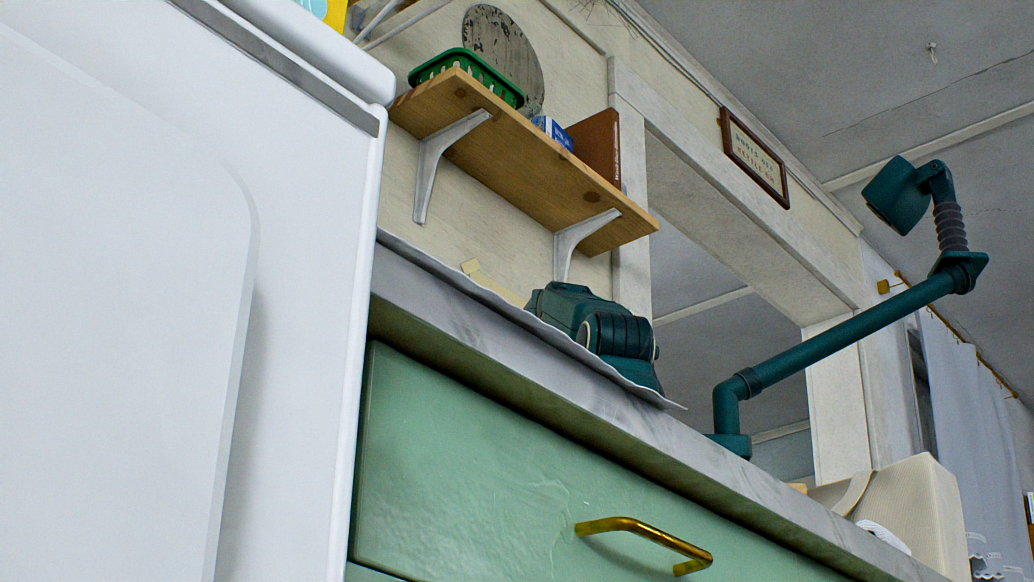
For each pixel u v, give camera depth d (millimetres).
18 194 346
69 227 358
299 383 462
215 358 389
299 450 451
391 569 645
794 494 993
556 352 778
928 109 2869
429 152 1826
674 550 813
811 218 3086
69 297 350
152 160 393
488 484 733
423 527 675
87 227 363
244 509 421
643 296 2203
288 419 452
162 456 360
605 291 2140
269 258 471
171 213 393
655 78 2594
